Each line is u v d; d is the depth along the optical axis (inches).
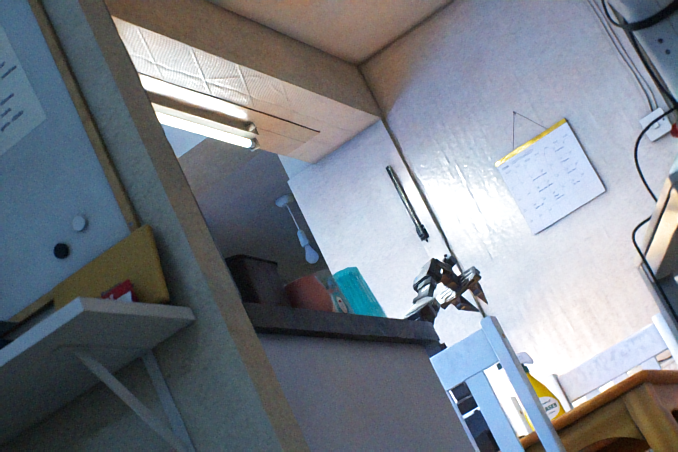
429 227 213.32
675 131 96.92
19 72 96.92
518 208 208.53
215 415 88.37
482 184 211.32
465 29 214.74
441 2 215.02
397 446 101.61
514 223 208.59
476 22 214.09
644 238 96.74
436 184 214.49
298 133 209.22
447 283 171.19
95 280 91.09
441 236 212.45
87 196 93.61
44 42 96.28
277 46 197.37
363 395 101.50
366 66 221.21
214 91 186.30
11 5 97.78
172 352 90.11
